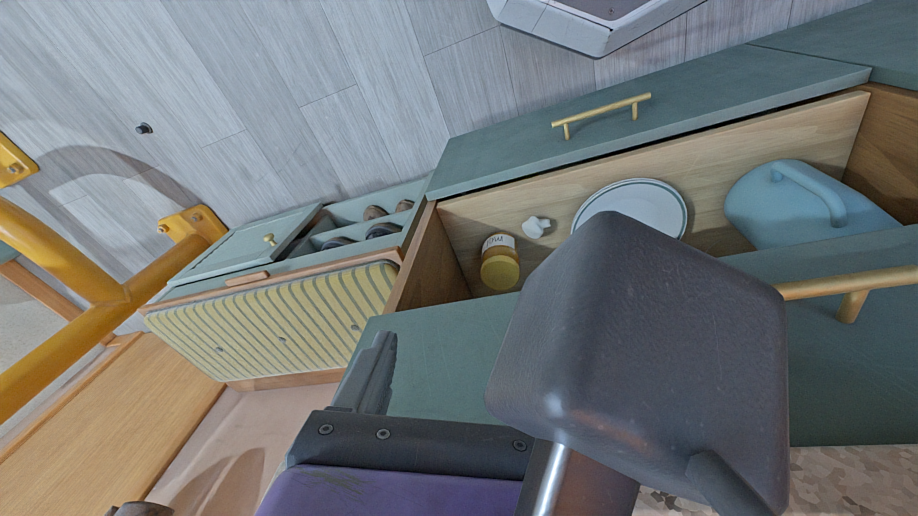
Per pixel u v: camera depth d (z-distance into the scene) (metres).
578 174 0.522
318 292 0.697
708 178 0.502
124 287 0.973
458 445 0.103
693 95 0.534
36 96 0.994
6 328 1.429
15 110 1.031
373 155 0.981
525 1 0.533
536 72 0.803
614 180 0.521
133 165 1.102
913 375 0.169
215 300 0.775
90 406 1.325
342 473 0.089
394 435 0.104
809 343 0.196
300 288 0.700
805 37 0.566
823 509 0.133
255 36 0.828
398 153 0.968
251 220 1.183
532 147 0.592
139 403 1.227
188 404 1.125
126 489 0.922
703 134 0.474
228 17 0.810
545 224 0.561
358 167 1.010
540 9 0.542
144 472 0.926
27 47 0.911
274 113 0.940
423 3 0.748
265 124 0.963
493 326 0.290
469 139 0.764
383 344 0.174
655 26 0.576
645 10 0.521
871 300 0.203
